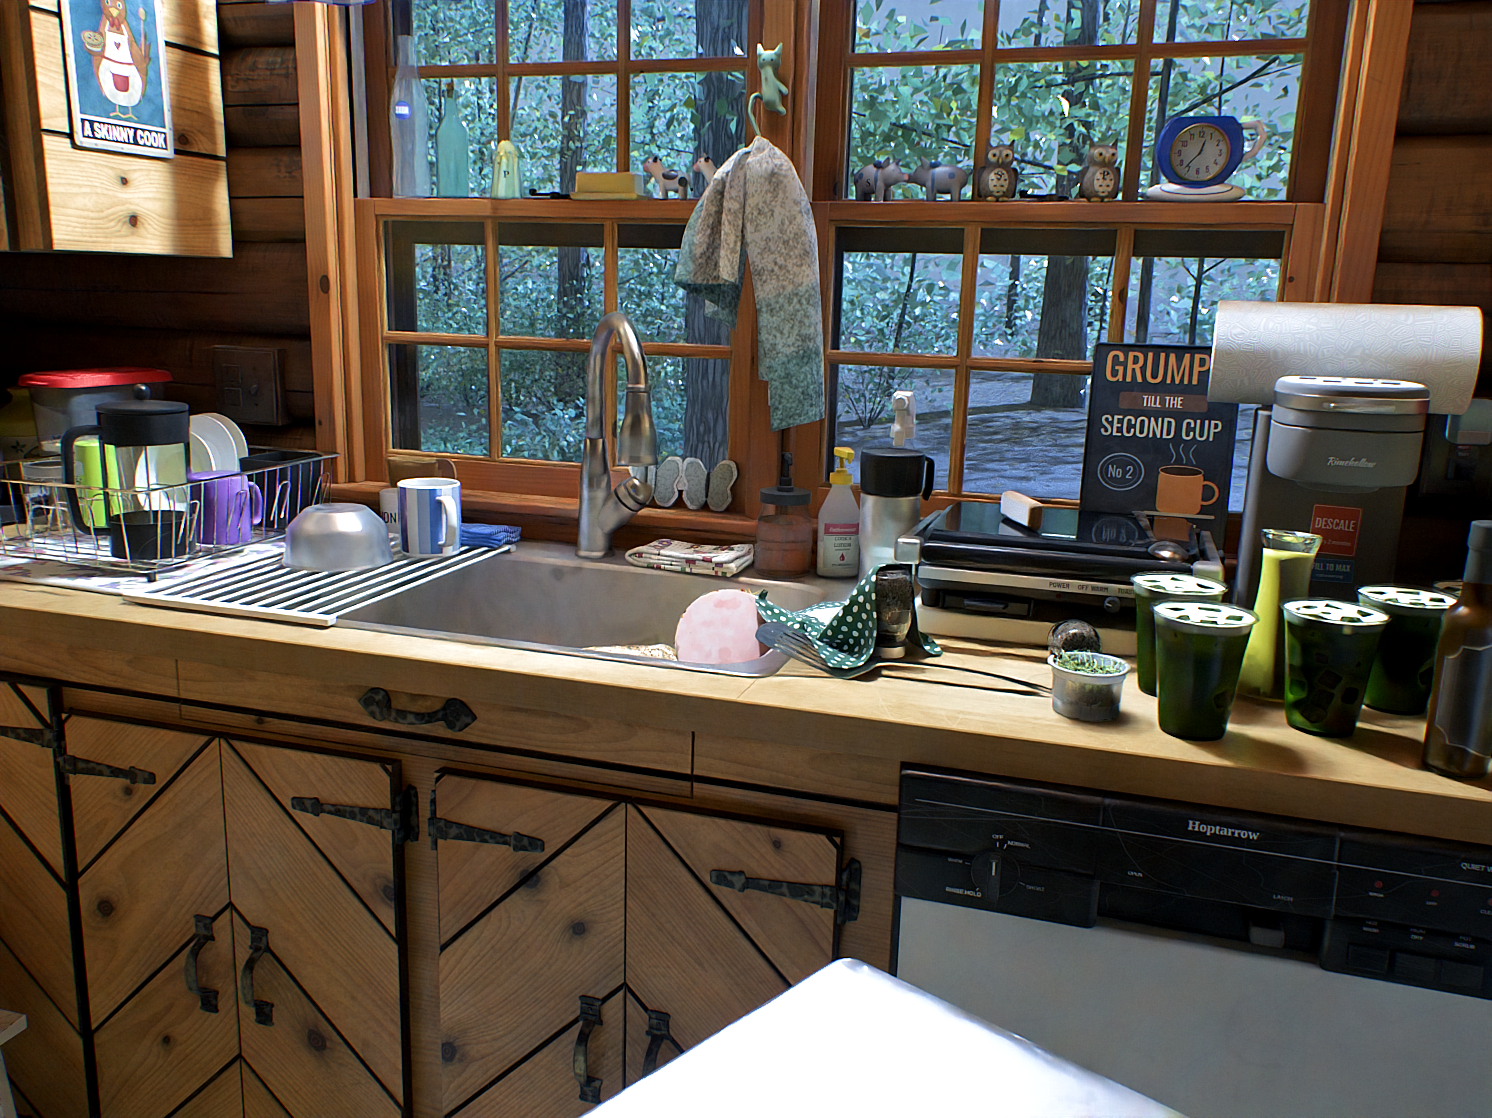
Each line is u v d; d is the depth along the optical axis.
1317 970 1.121
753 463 1.841
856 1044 0.583
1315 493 1.453
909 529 1.590
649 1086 0.548
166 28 1.887
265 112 1.997
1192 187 1.633
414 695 1.398
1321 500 1.453
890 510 1.577
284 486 1.870
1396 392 1.290
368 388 2.080
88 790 1.550
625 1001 1.372
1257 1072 1.157
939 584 1.491
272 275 2.058
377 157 2.040
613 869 1.337
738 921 1.302
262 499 1.880
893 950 1.244
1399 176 1.533
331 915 1.471
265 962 1.517
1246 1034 1.153
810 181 1.821
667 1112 0.532
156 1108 1.626
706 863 1.300
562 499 1.990
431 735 1.403
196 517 1.657
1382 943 1.081
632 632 1.823
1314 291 1.613
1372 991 1.110
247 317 2.095
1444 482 1.563
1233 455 1.661
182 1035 1.585
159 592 1.554
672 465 1.924
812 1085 0.552
